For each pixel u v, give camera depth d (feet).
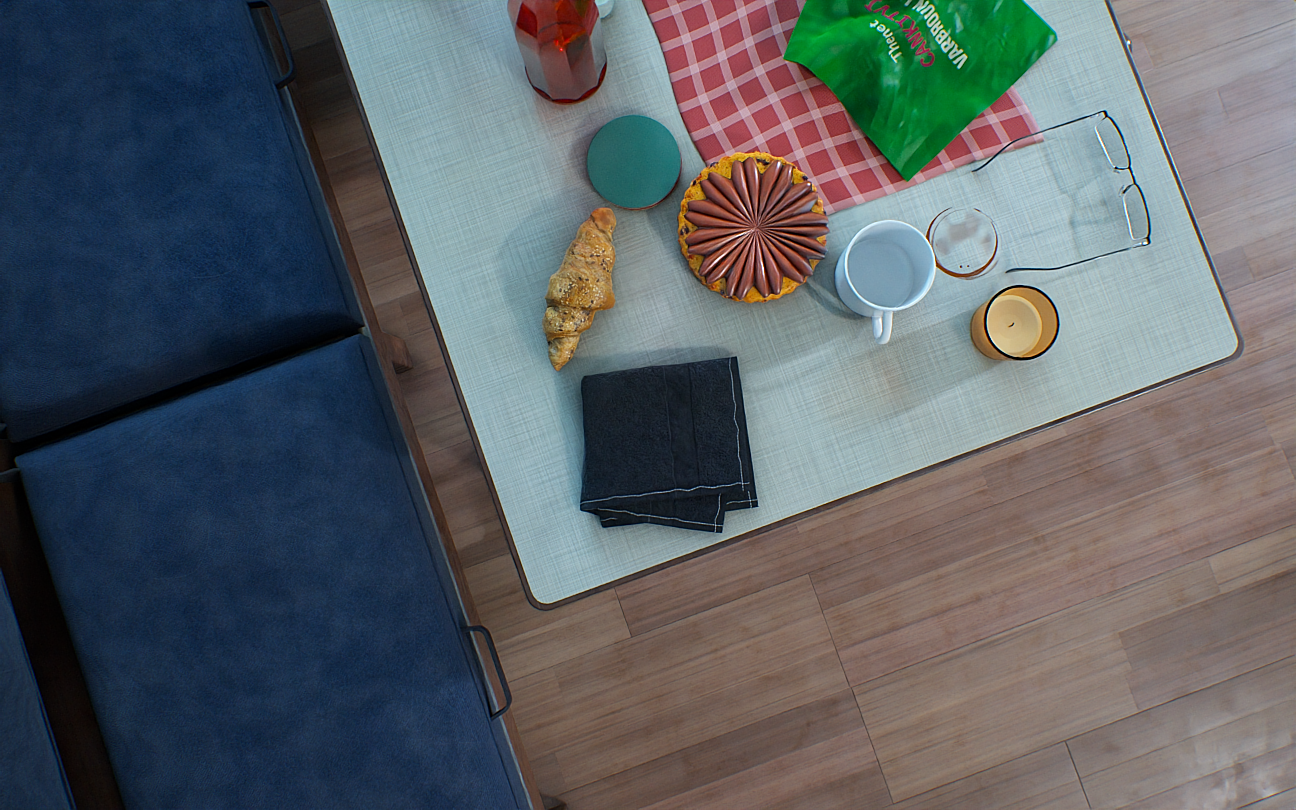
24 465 4.975
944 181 3.990
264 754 4.853
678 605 6.293
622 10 4.037
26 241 5.013
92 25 5.068
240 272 4.998
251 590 4.922
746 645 6.277
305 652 4.903
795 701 6.255
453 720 4.863
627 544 3.910
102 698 4.886
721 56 4.022
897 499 6.327
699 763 6.235
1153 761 6.224
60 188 5.042
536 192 3.994
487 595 6.302
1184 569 6.294
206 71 5.062
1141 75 6.483
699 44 4.025
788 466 3.925
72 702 5.239
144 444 4.952
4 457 5.317
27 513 5.298
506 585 6.305
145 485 4.930
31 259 5.005
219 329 4.984
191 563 4.918
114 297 4.987
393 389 5.633
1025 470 6.335
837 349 3.952
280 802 4.841
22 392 4.970
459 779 4.839
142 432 4.962
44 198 5.036
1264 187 6.436
